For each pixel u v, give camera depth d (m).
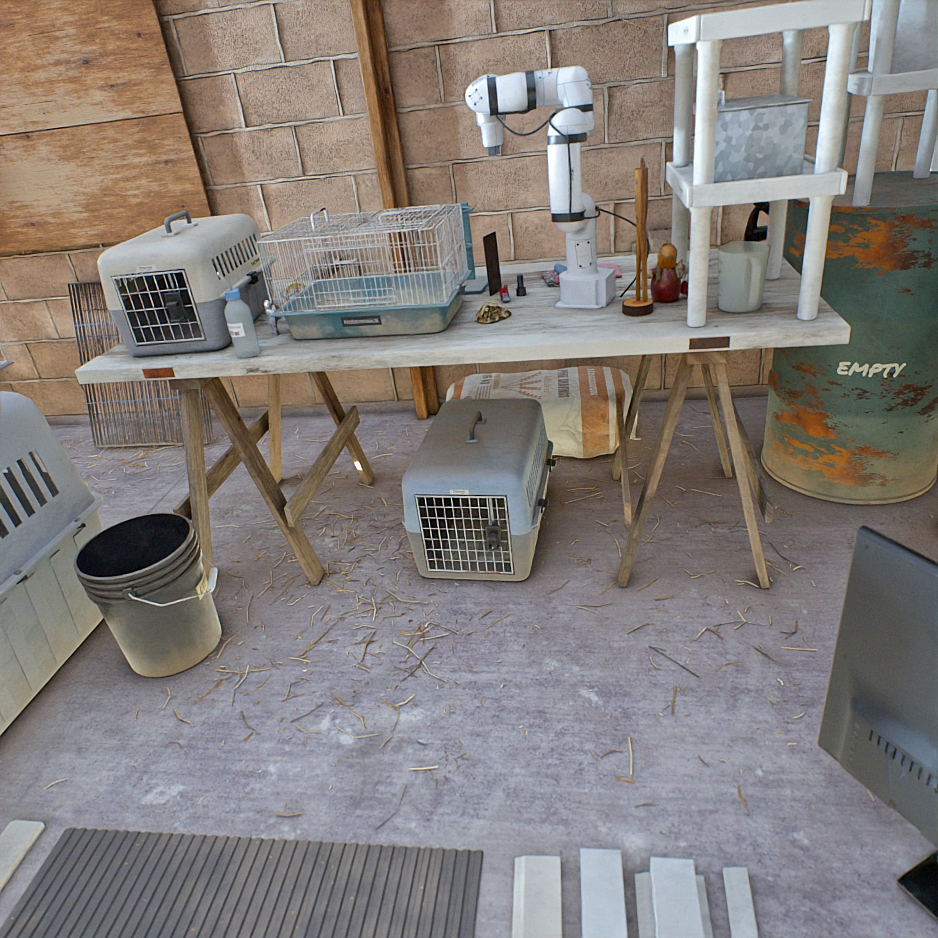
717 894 1.318
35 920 1.416
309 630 2.093
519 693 1.793
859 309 2.048
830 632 1.853
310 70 2.708
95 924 1.395
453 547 2.361
